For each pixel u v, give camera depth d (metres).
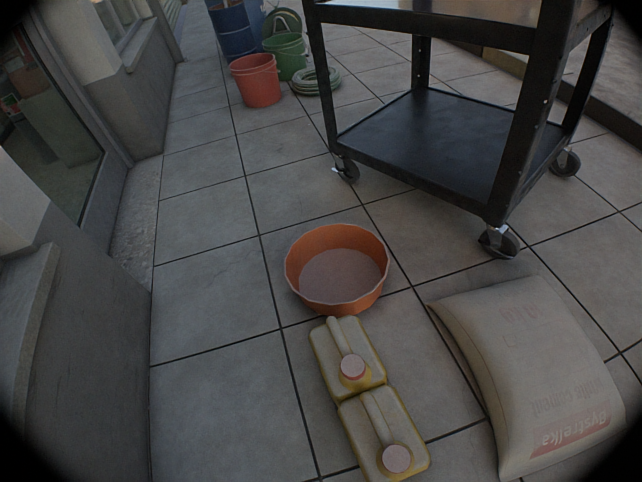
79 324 0.679
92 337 0.707
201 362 0.881
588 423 0.572
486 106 1.213
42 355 0.542
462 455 0.644
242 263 1.103
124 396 0.735
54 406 0.518
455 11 0.639
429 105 1.271
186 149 1.695
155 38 2.285
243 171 1.475
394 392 0.595
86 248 0.802
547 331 0.672
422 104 1.284
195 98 2.150
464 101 1.259
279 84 1.900
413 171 1.011
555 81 0.534
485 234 0.939
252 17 2.356
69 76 1.244
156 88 1.940
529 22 0.551
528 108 0.606
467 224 1.077
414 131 1.160
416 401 0.738
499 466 0.599
